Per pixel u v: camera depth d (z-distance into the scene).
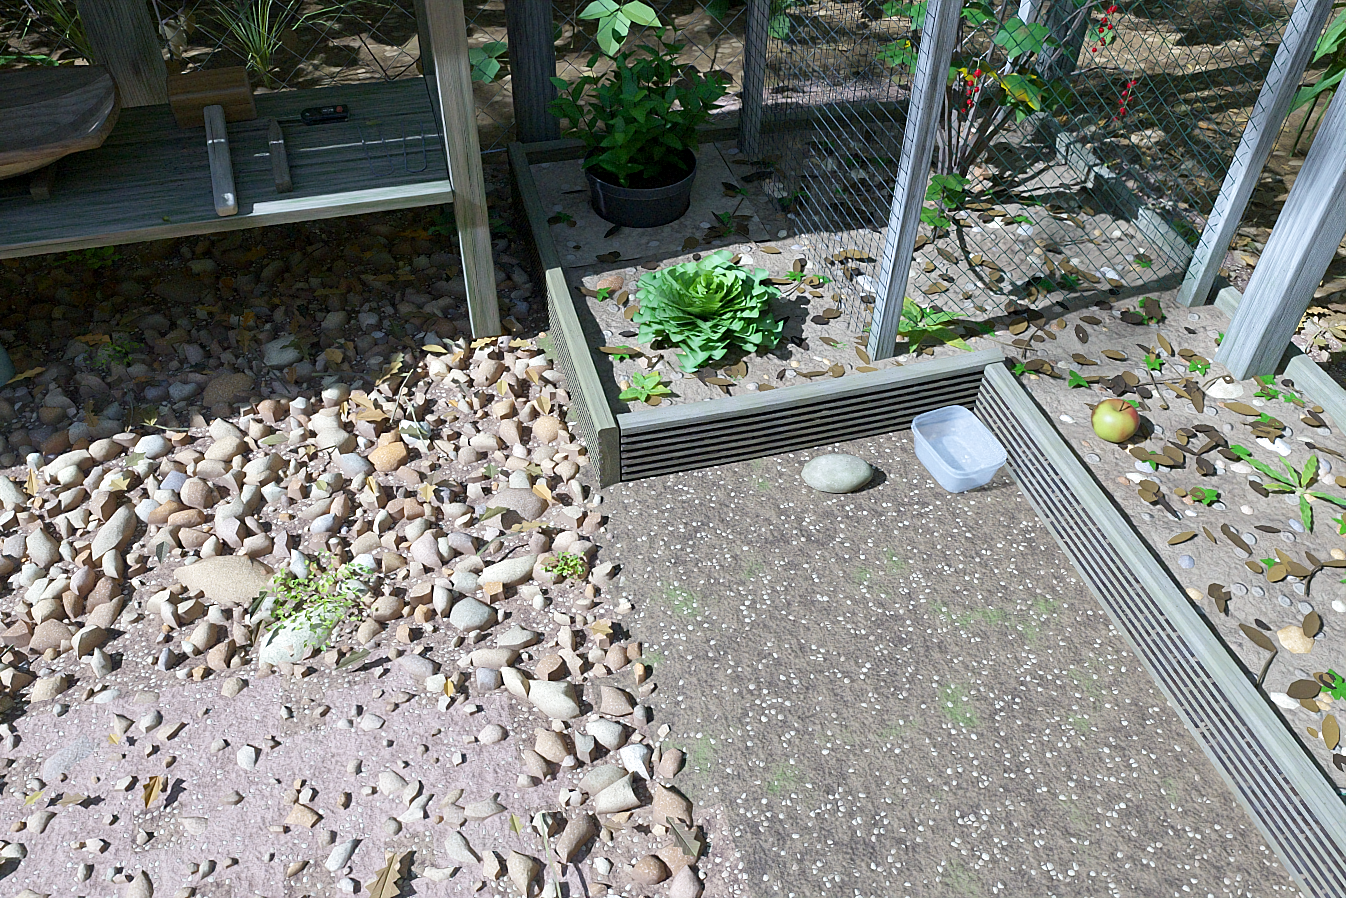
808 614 1.358
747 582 1.393
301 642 1.315
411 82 1.773
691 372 1.555
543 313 1.800
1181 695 1.251
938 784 1.195
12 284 1.802
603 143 1.689
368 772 1.195
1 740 1.216
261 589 1.366
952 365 1.544
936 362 1.549
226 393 1.640
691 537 1.446
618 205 1.809
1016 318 1.658
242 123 1.665
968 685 1.288
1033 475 1.483
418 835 1.145
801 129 2.080
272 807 1.164
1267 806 1.144
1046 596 1.385
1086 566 1.393
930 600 1.378
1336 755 1.137
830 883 1.114
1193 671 1.224
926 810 1.173
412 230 1.936
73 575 1.382
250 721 1.238
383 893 1.090
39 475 1.531
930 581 1.400
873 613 1.361
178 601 1.374
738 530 1.456
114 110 1.475
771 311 1.670
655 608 1.361
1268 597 1.289
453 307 1.814
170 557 1.429
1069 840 1.152
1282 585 1.306
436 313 1.781
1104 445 1.472
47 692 1.258
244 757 1.200
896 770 1.206
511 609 1.379
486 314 1.705
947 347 1.612
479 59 2.394
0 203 1.493
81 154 1.590
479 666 1.308
